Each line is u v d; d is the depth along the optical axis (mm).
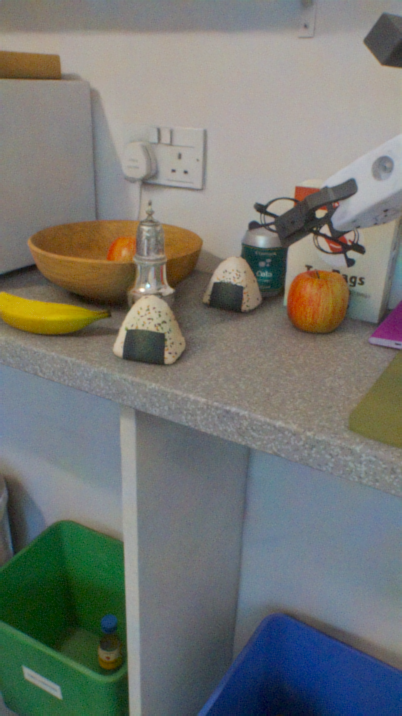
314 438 530
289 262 803
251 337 722
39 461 1394
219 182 899
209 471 907
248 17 790
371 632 1077
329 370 646
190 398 586
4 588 1202
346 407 573
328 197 536
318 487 1017
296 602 1143
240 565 1183
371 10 715
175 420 607
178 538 869
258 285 845
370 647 1091
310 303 714
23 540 1559
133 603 814
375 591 1038
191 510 885
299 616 1153
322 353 686
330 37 749
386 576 1014
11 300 715
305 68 777
